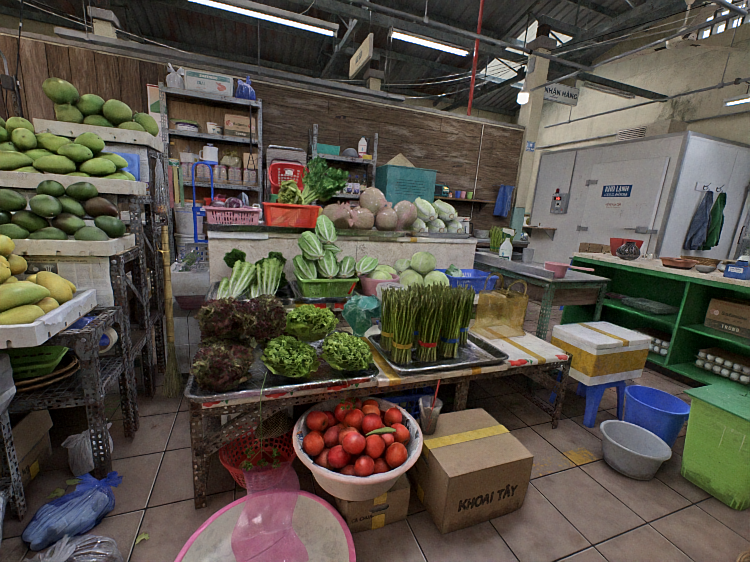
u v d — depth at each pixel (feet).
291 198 6.445
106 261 4.568
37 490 4.113
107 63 9.727
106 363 4.594
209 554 3.490
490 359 4.985
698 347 8.573
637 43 22.116
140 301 5.548
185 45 22.411
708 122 18.770
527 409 6.559
